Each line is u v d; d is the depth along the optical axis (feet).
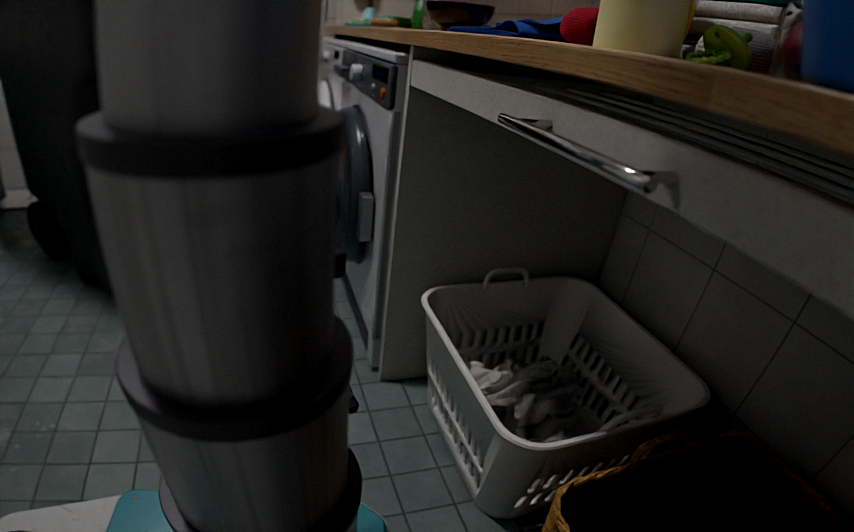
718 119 2.696
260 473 0.832
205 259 0.624
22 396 3.148
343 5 6.019
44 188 4.319
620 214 3.665
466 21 3.110
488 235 3.424
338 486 1.069
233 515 0.893
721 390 2.733
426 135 2.924
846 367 1.946
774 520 1.921
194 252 0.616
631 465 1.985
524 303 3.667
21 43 3.467
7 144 6.759
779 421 2.302
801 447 2.141
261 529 0.936
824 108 0.601
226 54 0.537
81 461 2.726
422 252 3.349
